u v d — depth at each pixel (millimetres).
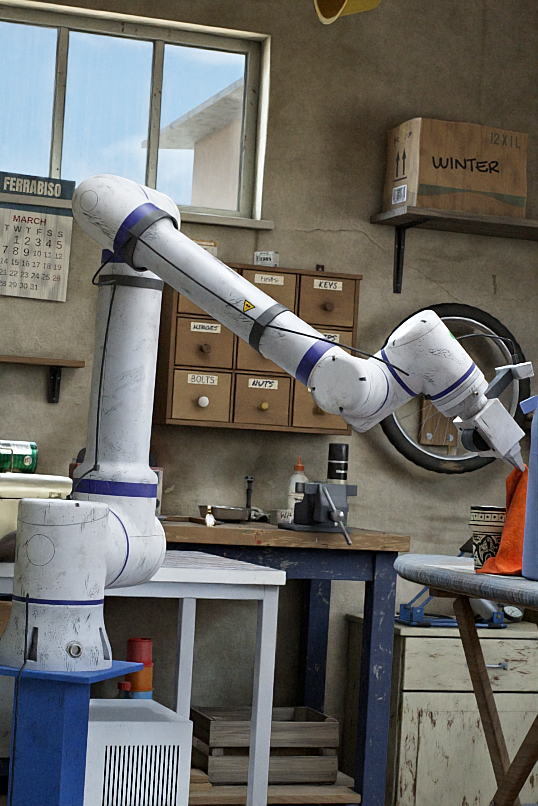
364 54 5045
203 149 9259
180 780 3653
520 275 5203
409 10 5094
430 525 5096
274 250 4947
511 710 4711
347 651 5005
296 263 4968
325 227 4999
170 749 3646
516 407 5072
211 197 9049
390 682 4438
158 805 3636
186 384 4667
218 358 4697
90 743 3584
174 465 4841
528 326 5209
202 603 4863
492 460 5043
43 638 2865
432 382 2894
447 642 4651
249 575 3506
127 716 3683
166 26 4927
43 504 2886
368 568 4433
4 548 3300
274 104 4952
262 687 3524
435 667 4639
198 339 4679
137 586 3431
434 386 2897
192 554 3955
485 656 4688
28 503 2903
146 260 2948
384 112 5064
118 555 2993
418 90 5100
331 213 5005
